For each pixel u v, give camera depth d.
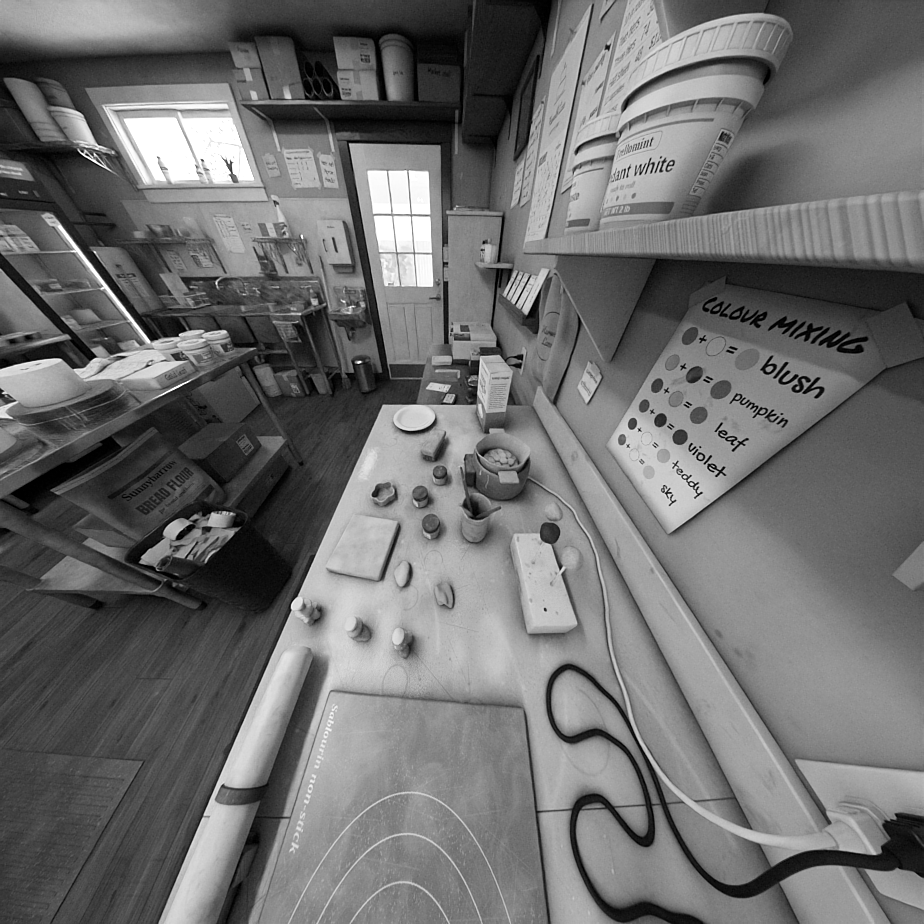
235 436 1.422
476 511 0.502
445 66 1.481
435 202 2.079
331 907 0.201
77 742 0.790
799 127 0.215
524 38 0.910
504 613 0.389
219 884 0.189
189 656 0.983
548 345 0.753
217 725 0.839
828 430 0.203
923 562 0.135
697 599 0.316
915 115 0.156
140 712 0.854
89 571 0.971
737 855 0.227
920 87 0.153
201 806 0.709
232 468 1.397
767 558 0.244
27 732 0.798
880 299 0.175
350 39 1.408
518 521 0.523
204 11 1.262
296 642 0.353
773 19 0.160
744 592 0.264
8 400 0.862
